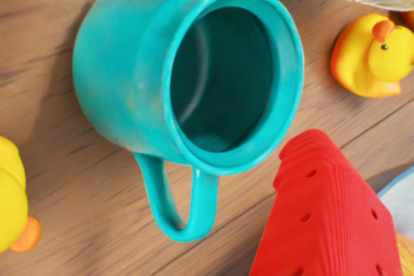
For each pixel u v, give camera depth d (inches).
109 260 10.56
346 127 14.56
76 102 9.39
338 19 13.36
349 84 13.35
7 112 8.66
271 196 13.25
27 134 8.95
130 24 7.78
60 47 8.99
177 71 10.23
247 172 12.49
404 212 14.60
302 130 13.42
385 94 13.96
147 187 9.42
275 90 8.87
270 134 8.74
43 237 9.55
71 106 9.34
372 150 15.60
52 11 8.77
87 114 9.00
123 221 10.57
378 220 2.81
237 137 9.25
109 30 8.10
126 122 8.08
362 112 14.88
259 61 9.39
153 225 11.07
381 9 14.40
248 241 13.04
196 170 8.31
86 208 9.98
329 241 2.38
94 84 8.33
